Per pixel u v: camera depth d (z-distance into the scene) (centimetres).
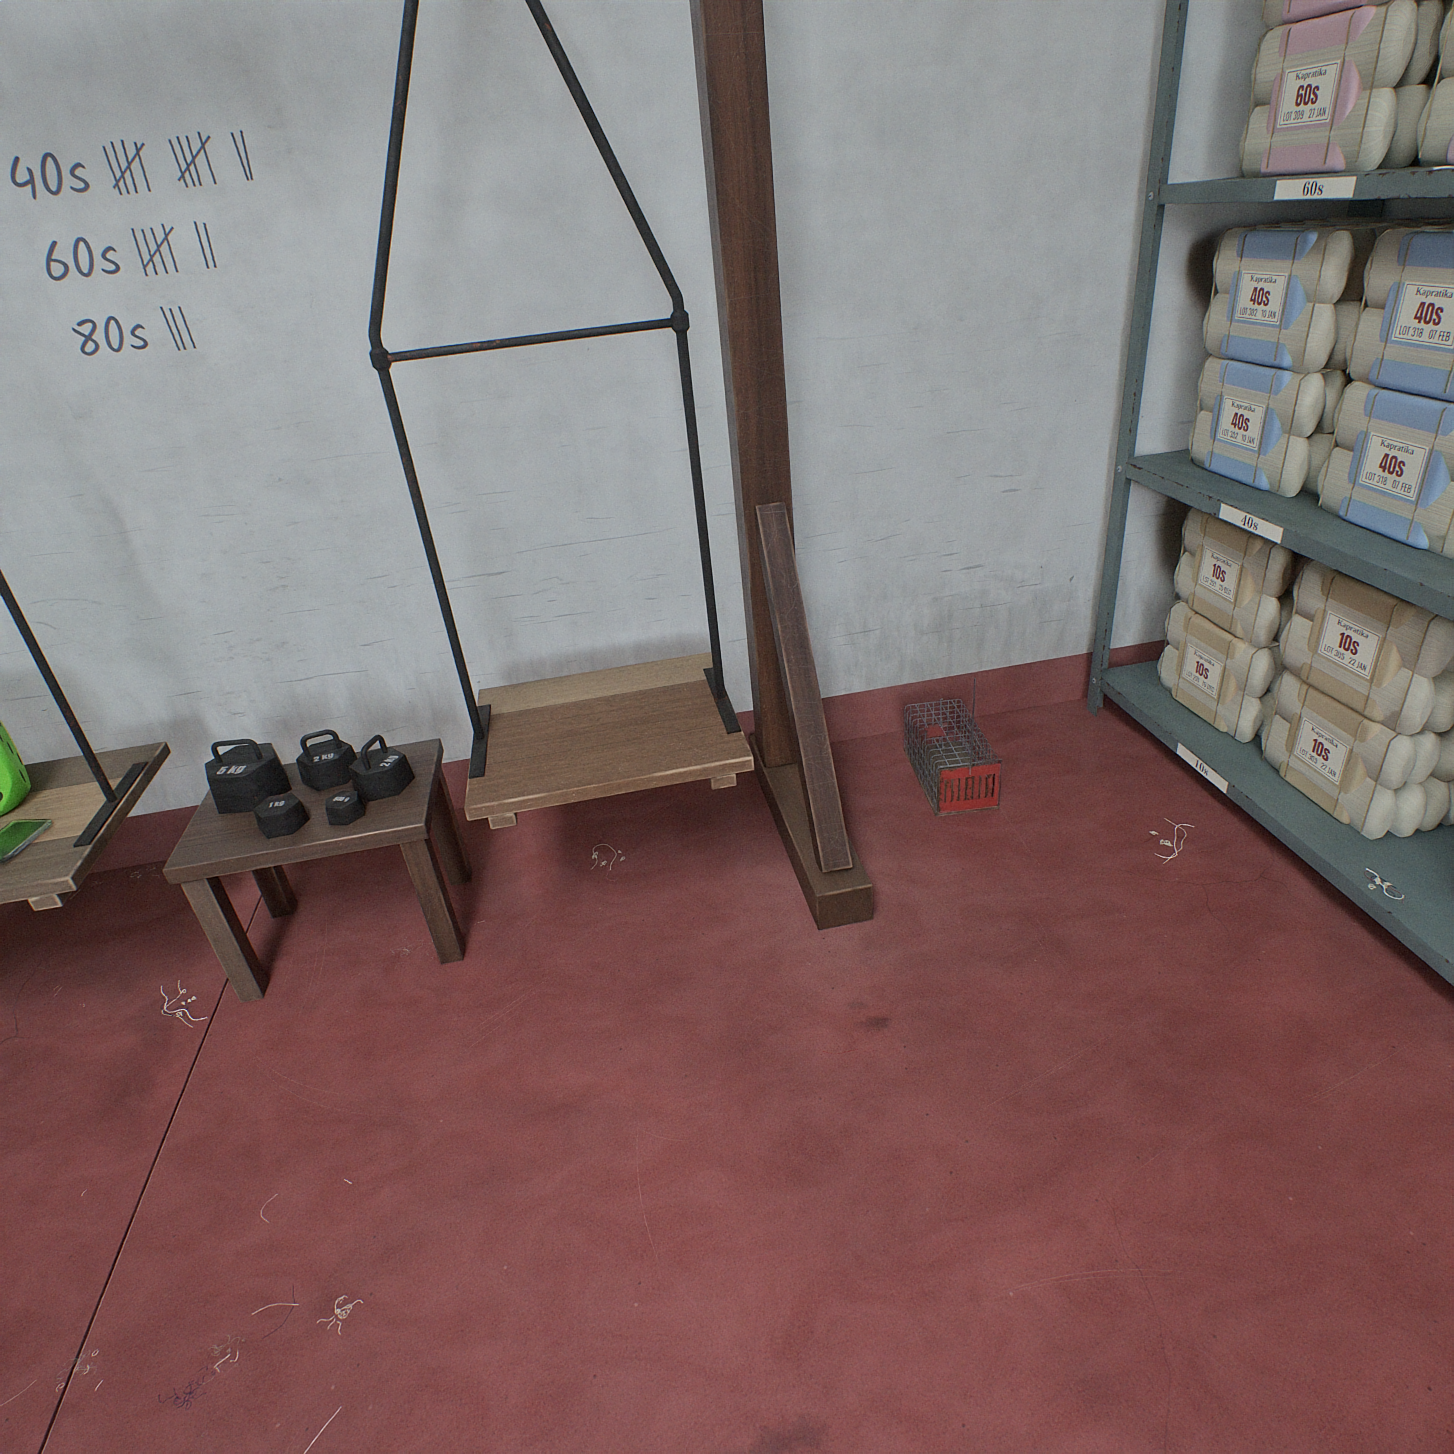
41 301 142.1
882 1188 114.8
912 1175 115.9
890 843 175.3
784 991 145.1
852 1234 110.1
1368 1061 123.6
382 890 177.4
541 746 147.9
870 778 195.2
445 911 152.4
